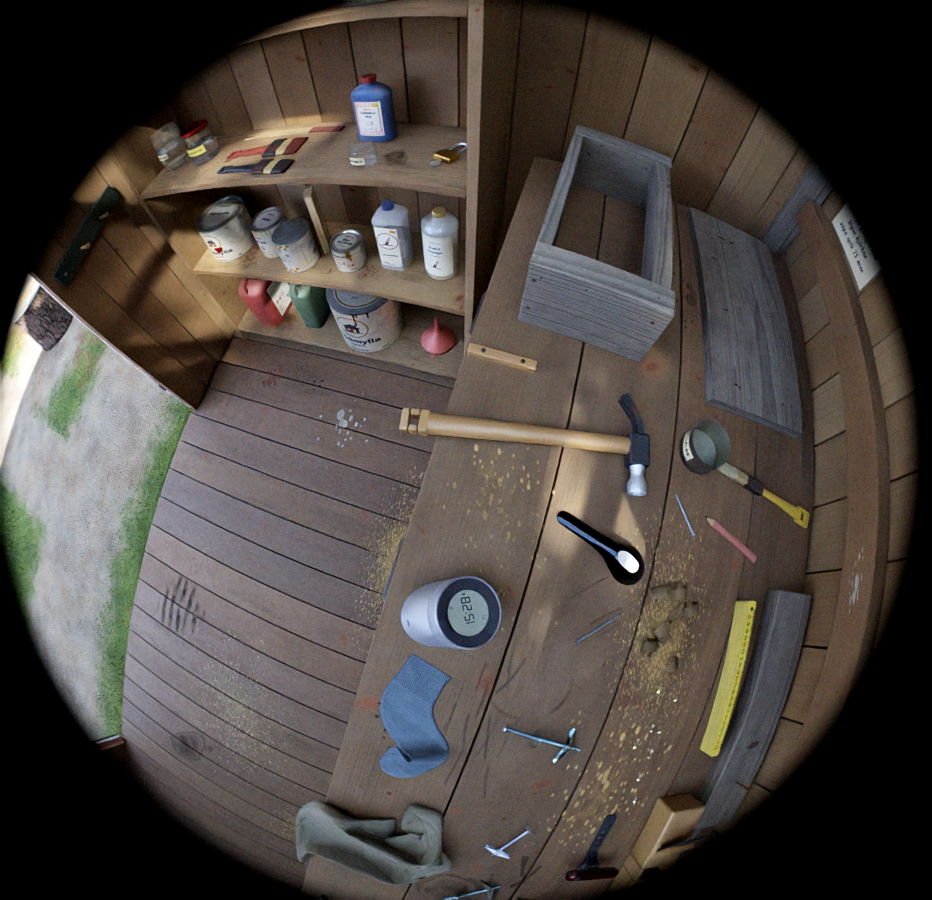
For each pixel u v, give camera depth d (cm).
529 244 63.1
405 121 72.7
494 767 42.3
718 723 39.9
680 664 45.3
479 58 36.9
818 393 54.3
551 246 47.1
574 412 54.9
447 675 45.8
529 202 66.3
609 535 50.5
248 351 157.2
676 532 50.3
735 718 41.1
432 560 49.9
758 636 45.0
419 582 49.2
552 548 50.2
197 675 121.3
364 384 152.0
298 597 131.3
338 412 149.1
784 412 52.7
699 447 53.3
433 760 40.7
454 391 55.8
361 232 111.8
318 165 68.5
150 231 89.7
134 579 131.1
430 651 46.9
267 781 109.9
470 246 79.1
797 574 47.8
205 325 137.6
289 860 96.7
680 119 51.0
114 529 136.6
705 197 66.7
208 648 124.8
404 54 53.5
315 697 121.5
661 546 49.9
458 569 49.6
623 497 51.8
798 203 51.7
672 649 46.0
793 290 63.1
